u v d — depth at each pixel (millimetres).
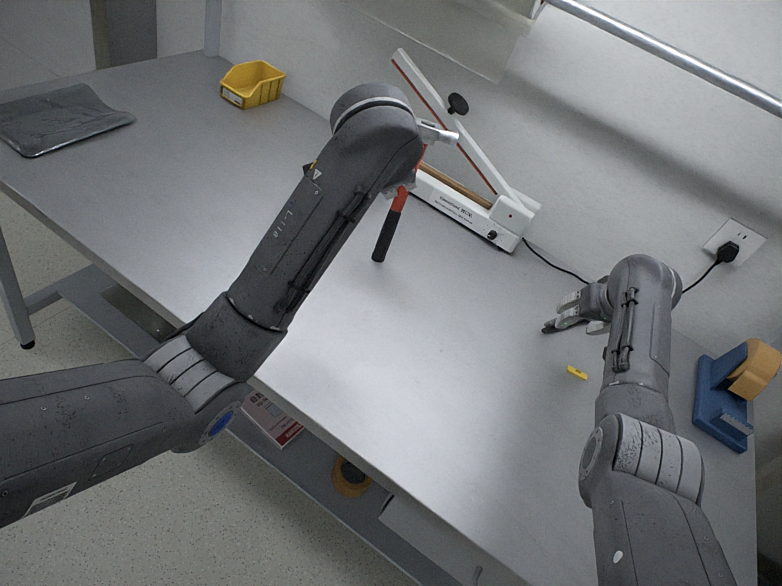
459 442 826
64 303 1691
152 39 1678
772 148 980
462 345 983
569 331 1110
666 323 672
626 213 1190
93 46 1628
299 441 1391
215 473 1452
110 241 905
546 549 740
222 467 1470
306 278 524
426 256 1147
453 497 755
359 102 486
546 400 947
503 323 1064
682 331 1263
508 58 1151
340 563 1382
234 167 1169
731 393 1091
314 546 1393
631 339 644
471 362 959
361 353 896
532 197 1291
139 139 1138
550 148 1205
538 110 1175
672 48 871
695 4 931
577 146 1171
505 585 796
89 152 1057
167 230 966
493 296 1117
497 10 1112
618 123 1102
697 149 1048
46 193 940
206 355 522
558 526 772
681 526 375
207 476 1439
